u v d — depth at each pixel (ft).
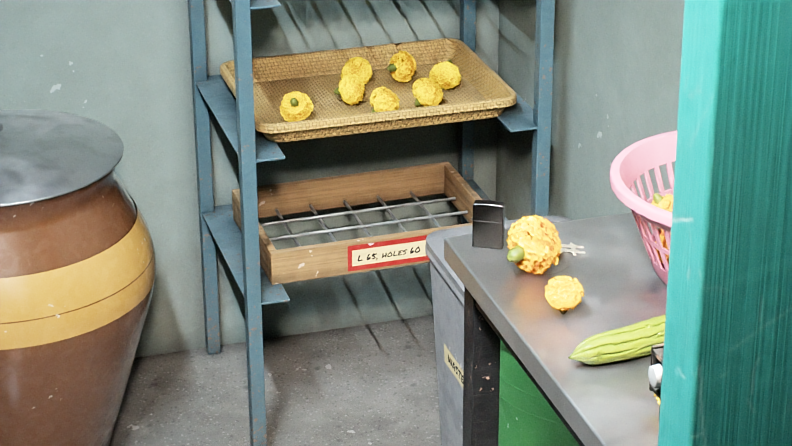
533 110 10.420
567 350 6.497
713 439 2.738
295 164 11.600
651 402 6.166
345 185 11.444
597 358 6.341
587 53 10.260
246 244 10.145
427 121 10.387
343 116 10.186
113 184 10.057
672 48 9.171
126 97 11.106
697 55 2.540
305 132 10.189
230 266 10.742
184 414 11.153
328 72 11.168
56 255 9.622
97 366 9.981
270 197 11.319
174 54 11.088
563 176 10.856
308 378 11.545
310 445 10.822
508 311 6.770
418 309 12.271
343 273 10.626
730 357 2.688
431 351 11.855
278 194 11.328
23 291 9.537
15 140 9.956
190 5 10.889
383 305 12.182
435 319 10.194
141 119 11.188
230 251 10.926
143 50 11.022
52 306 9.598
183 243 11.589
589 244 7.287
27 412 9.914
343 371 11.624
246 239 10.133
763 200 2.598
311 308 12.034
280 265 10.482
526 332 6.621
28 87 10.906
